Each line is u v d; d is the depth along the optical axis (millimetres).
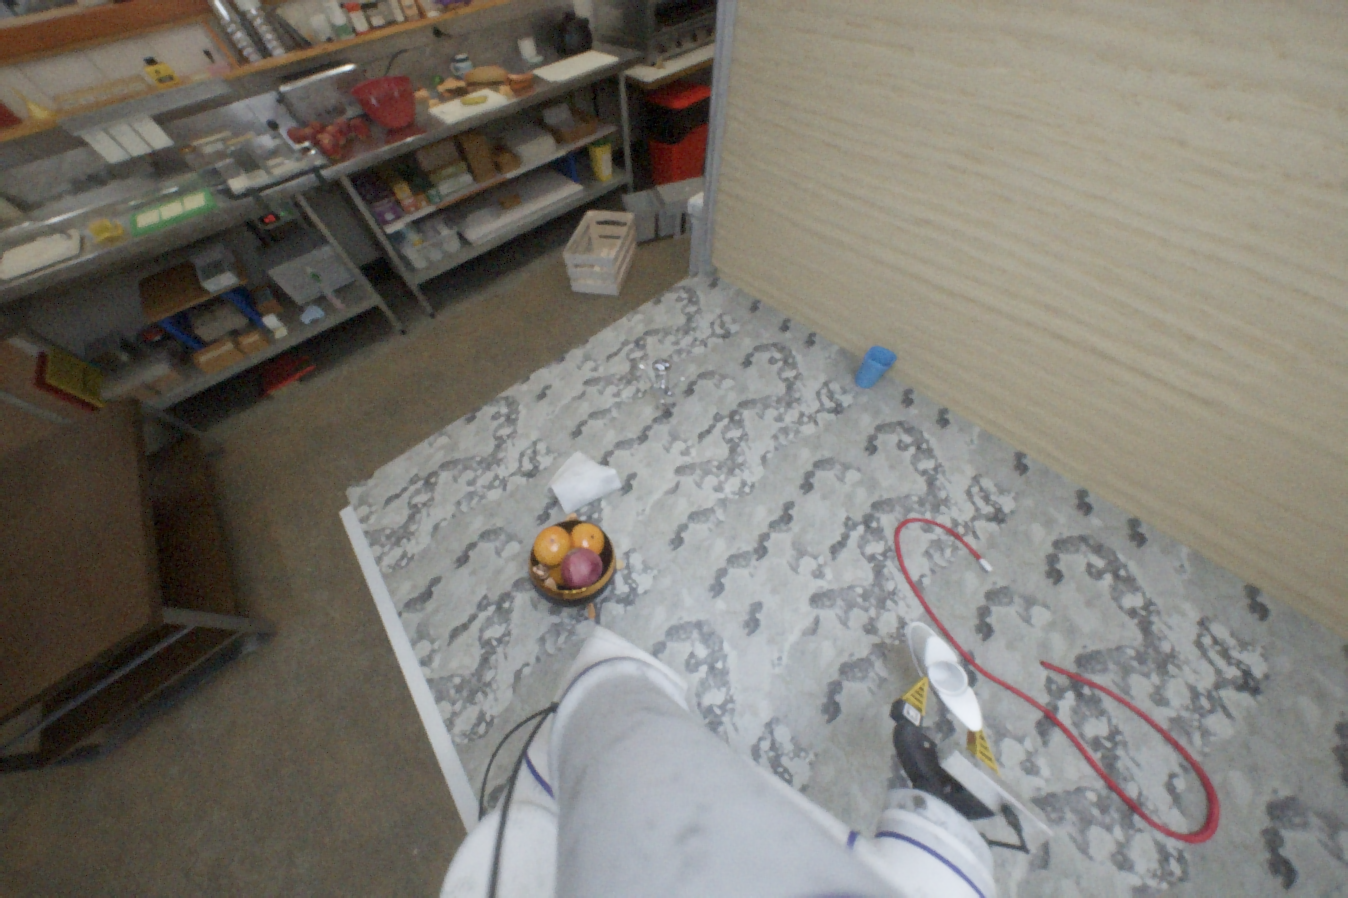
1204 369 603
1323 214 461
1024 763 603
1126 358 663
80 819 1241
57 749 1213
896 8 634
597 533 744
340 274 2196
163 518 1644
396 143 1793
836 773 615
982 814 399
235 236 2148
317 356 2378
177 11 1606
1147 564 740
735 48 860
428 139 1856
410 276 2233
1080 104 549
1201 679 641
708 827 127
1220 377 595
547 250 2808
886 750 625
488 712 697
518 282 2624
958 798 412
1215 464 654
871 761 619
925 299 856
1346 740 588
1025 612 713
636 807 156
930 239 784
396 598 820
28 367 2555
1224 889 520
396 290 2690
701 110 2711
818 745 635
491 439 1026
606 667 423
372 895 1095
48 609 1175
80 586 1207
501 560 846
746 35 828
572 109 2613
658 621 755
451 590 820
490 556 853
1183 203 531
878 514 834
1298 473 590
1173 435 674
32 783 1304
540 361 2197
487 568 839
